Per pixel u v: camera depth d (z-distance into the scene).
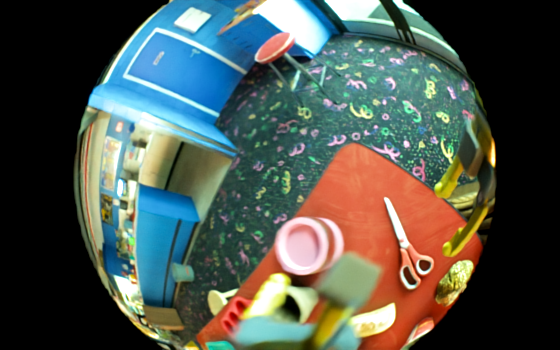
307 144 1.450
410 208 0.288
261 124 1.905
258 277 0.483
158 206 1.902
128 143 2.850
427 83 0.838
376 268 0.068
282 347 0.061
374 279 0.064
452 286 0.129
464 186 0.527
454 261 0.174
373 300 0.272
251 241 1.581
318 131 1.411
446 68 0.663
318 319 0.067
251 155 1.872
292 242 0.376
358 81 1.261
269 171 1.646
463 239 0.095
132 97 1.289
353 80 1.295
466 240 0.091
